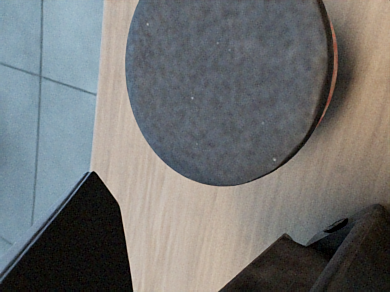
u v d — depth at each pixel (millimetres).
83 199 84
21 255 65
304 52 85
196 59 103
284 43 87
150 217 201
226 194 173
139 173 201
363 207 141
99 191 90
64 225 76
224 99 100
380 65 131
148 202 201
